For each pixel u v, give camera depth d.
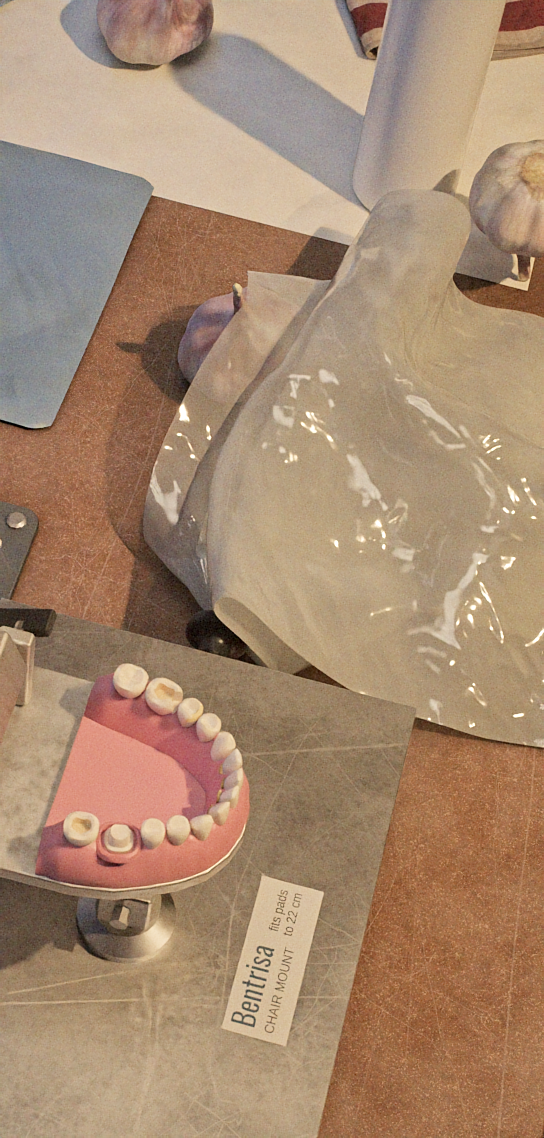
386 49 0.965
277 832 0.771
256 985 0.735
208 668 0.809
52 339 0.960
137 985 0.731
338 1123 0.763
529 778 0.856
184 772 0.683
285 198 1.032
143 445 0.934
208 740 0.676
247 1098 0.712
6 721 0.658
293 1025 0.729
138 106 1.059
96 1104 0.705
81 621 0.815
